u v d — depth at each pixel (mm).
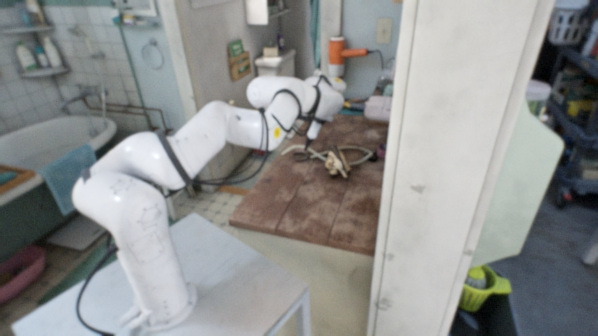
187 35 1999
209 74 2317
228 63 2533
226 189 2561
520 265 1852
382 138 1387
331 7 1610
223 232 906
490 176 541
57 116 2532
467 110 496
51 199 1885
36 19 2160
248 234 995
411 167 571
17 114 2272
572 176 2161
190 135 636
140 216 539
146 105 2329
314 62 3267
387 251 683
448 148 534
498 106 480
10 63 2195
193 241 879
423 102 510
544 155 599
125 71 2224
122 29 2077
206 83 2298
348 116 1598
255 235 987
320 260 952
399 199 611
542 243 1989
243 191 2532
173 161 598
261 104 795
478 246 738
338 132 1449
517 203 660
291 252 974
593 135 2034
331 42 1615
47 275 1889
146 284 615
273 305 706
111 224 536
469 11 434
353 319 1038
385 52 1654
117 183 562
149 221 556
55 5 2136
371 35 1635
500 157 520
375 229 915
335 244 887
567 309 1614
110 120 2340
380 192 1062
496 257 737
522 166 620
